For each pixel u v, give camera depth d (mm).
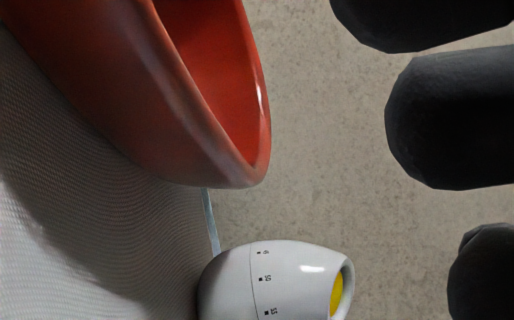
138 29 199
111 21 196
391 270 454
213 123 251
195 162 277
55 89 243
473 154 67
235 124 372
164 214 337
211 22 384
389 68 456
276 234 466
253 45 387
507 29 445
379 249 456
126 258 275
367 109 458
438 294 449
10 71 212
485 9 55
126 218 285
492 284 71
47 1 195
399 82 72
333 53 462
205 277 345
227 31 385
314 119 464
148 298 290
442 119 67
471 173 69
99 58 212
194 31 385
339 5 59
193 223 387
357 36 61
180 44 385
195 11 382
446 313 448
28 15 201
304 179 464
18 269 191
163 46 208
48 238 213
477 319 72
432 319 450
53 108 238
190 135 252
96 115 249
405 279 453
